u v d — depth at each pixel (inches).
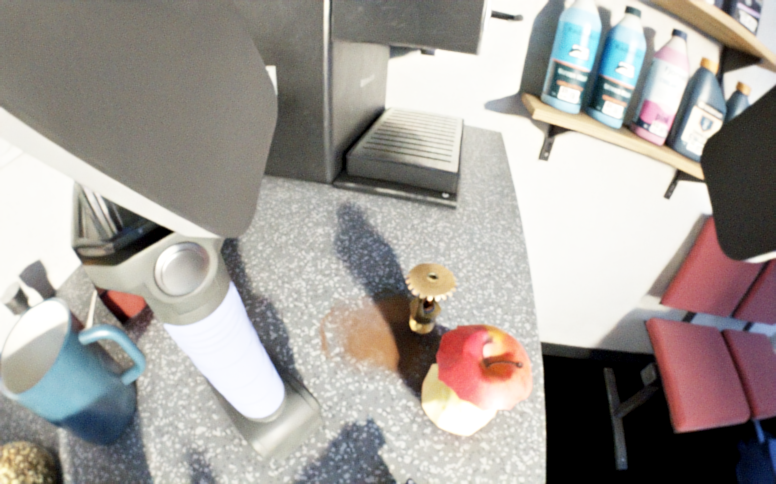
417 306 8.78
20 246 6.45
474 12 9.31
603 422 37.78
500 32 21.72
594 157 26.61
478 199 16.40
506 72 23.91
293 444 6.29
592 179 28.12
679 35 13.96
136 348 6.06
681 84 15.71
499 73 24.13
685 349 28.47
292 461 6.32
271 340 9.01
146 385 6.92
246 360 4.29
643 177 26.14
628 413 38.44
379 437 7.12
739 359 26.25
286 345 8.95
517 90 24.71
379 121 19.87
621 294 36.78
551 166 28.53
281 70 12.18
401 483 6.20
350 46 13.28
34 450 3.29
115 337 5.36
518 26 20.97
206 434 6.36
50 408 3.36
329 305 10.33
